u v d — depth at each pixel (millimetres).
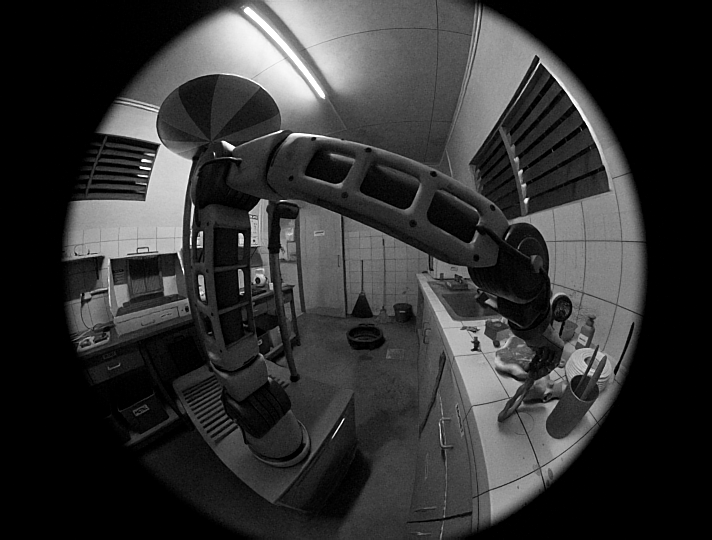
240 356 216
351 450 515
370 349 1813
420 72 664
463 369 330
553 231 387
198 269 181
